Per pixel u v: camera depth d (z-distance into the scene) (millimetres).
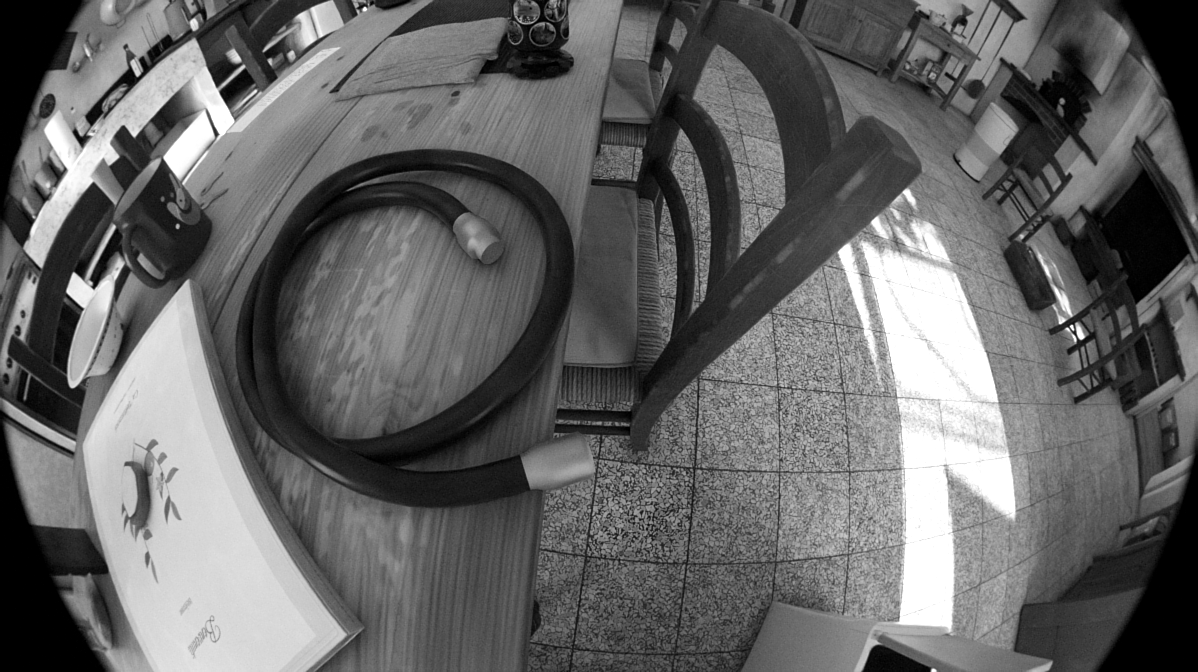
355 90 340
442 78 345
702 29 413
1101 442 895
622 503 875
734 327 324
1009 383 1087
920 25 1910
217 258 231
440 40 384
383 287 227
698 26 409
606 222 616
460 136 304
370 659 122
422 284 230
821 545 822
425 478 153
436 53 370
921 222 1499
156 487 119
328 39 474
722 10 369
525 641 142
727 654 684
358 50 425
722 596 764
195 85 818
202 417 151
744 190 1429
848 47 2376
